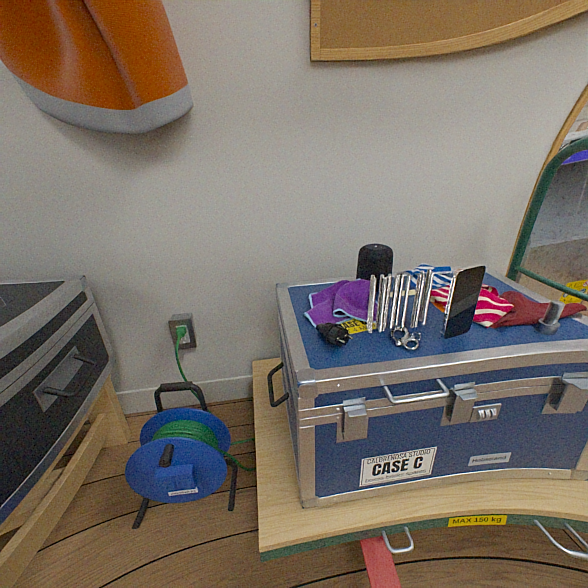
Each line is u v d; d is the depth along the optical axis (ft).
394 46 2.691
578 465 2.445
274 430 2.907
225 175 2.966
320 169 3.074
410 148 3.120
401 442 2.110
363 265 2.587
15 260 3.027
